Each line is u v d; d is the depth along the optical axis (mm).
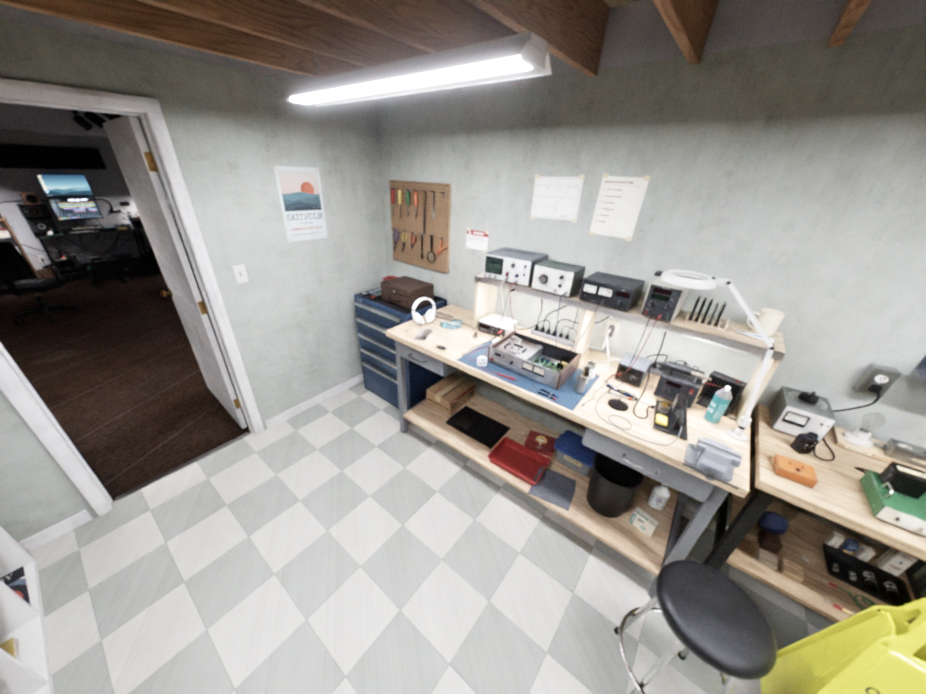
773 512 1519
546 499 1890
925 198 1113
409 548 1824
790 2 1143
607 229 1753
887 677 867
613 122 1574
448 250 2460
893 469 1083
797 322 1419
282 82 1936
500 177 2024
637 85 1472
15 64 1261
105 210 5784
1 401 1508
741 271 1475
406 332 2159
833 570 1377
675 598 1096
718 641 998
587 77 1576
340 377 3009
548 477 2029
